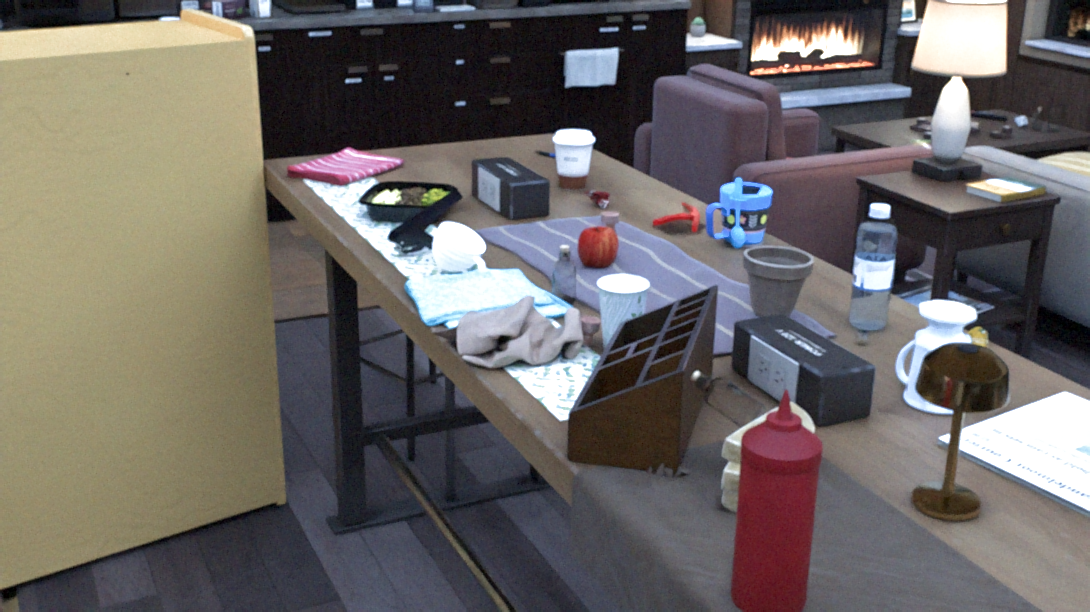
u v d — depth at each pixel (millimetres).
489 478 3453
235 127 2909
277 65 5362
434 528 3203
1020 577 1367
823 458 1616
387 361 4199
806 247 4451
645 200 2734
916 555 1403
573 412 1572
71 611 2850
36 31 2925
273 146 5469
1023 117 5748
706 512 1482
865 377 1705
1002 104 7105
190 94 2822
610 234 2282
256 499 3241
